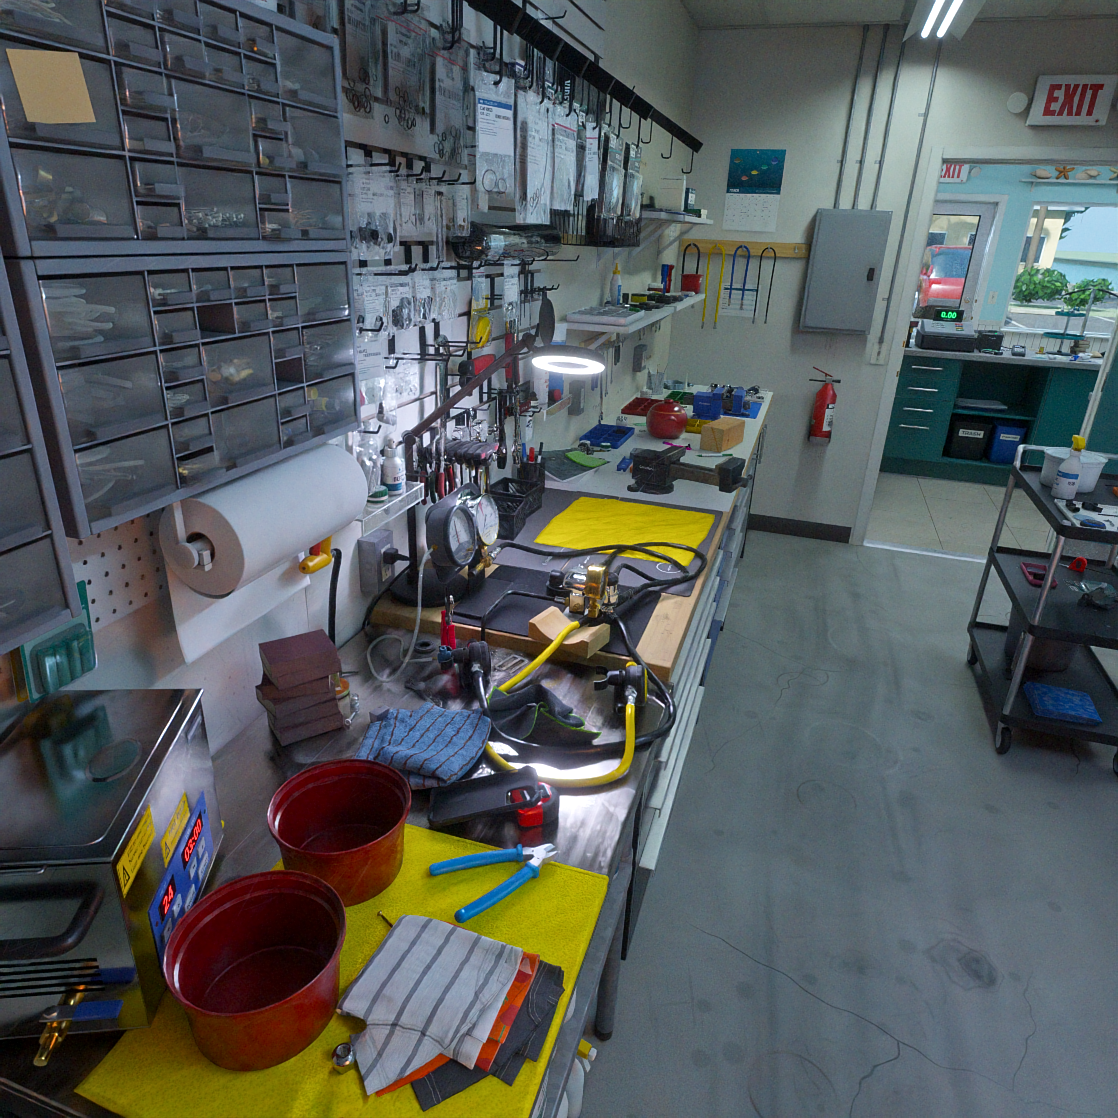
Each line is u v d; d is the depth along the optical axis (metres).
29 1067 0.742
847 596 3.922
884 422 4.295
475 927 0.907
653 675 1.399
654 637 1.535
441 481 1.604
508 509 2.066
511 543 1.764
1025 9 3.345
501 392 1.927
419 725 1.214
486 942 0.851
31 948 0.663
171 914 0.820
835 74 3.800
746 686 3.103
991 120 3.676
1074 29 3.467
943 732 2.864
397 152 1.440
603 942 1.336
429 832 1.046
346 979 0.839
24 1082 0.729
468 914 0.908
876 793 2.533
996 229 7.225
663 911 2.060
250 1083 0.735
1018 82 3.595
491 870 0.989
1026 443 5.669
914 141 3.799
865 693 3.089
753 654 3.342
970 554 4.506
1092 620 2.638
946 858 2.277
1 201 0.607
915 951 1.974
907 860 2.264
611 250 2.796
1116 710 2.769
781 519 4.679
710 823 2.374
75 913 0.698
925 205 3.871
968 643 3.510
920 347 5.611
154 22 0.706
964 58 3.624
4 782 0.753
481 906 0.919
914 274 3.993
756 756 2.688
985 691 3.138
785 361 4.350
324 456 1.101
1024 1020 1.810
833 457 4.457
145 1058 0.752
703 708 2.947
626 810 1.104
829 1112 1.602
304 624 1.403
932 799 2.516
